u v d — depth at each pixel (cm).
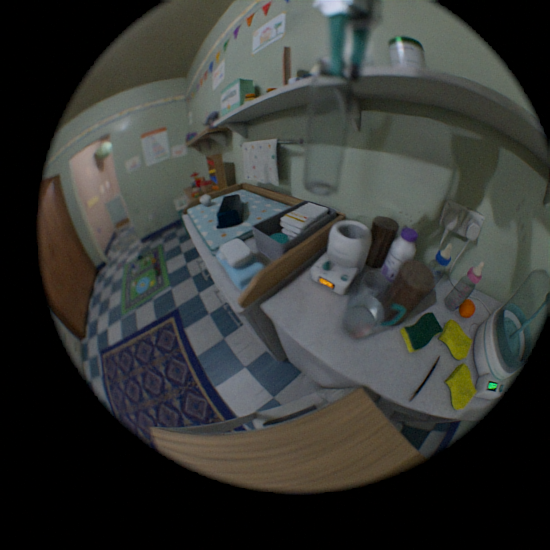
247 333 100.5
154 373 47.5
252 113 61.0
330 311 34.0
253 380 68.6
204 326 99.9
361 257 38.3
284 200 82.5
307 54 37.4
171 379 50.7
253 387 64.0
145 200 184.8
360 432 8.3
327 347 26.2
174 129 179.6
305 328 30.4
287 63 33.4
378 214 52.7
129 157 133.4
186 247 192.4
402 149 37.1
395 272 35.8
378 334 27.1
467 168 24.1
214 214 73.6
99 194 155.5
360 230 43.1
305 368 53.6
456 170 27.1
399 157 39.0
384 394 15.0
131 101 86.8
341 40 8.7
